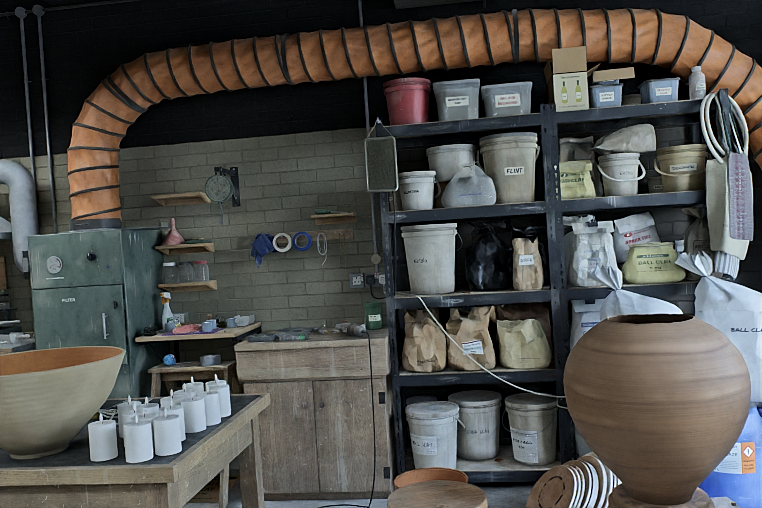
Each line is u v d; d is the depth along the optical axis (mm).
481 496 2363
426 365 3665
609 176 3570
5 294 4419
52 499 2022
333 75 3883
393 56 3766
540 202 3556
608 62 3722
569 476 3168
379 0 4129
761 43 3859
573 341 3656
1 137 4473
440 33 3719
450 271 3759
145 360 4036
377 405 3625
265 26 4224
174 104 4314
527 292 3578
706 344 2128
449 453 3635
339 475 3663
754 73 3552
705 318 3247
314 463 3679
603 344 2224
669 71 3685
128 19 4337
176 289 4329
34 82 4432
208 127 4290
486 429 3795
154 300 4193
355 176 4179
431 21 3772
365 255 4185
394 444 3877
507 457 3825
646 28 3577
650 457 2123
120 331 3855
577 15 3646
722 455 2154
